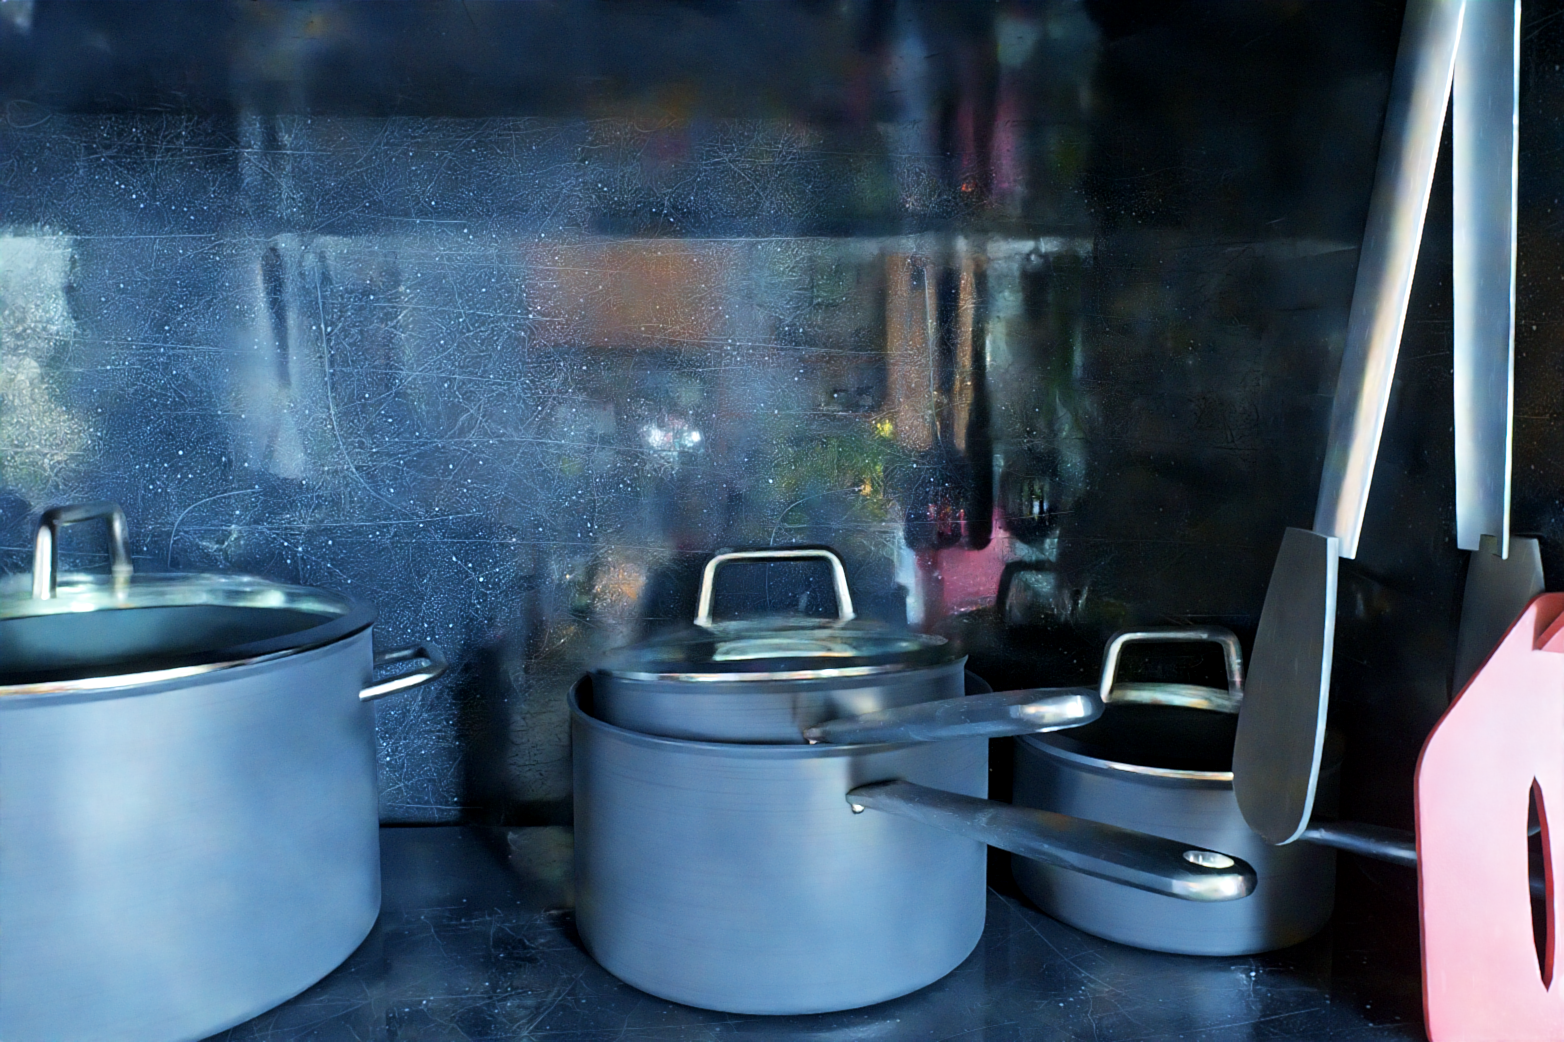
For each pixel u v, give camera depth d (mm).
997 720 310
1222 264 692
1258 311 695
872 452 697
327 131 669
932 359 692
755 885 463
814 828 462
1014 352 693
